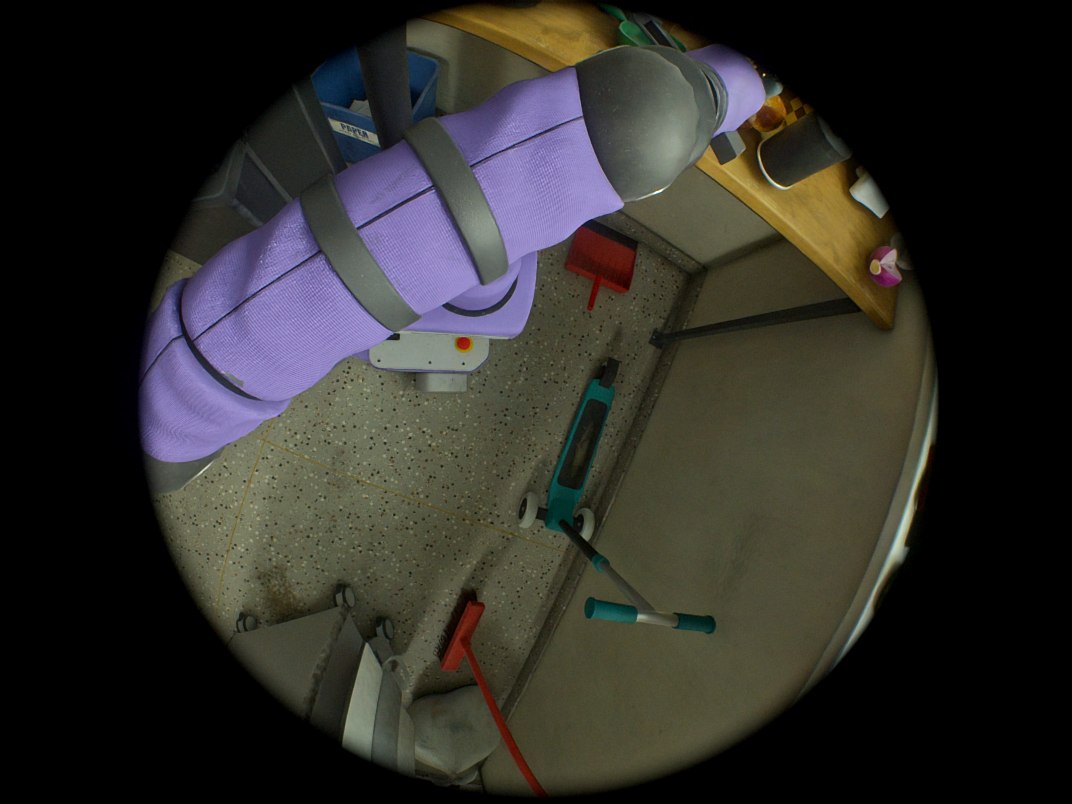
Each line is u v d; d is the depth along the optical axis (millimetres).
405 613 1144
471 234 136
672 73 132
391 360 865
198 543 963
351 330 144
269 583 1029
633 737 692
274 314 125
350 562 1094
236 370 129
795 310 743
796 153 381
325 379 1051
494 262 153
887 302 549
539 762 910
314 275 125
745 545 694
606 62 132
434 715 1033
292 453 1036
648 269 1300
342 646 892
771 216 481
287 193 255
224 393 133
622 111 135
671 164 154
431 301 155
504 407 1193
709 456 903
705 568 761
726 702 558
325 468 1063
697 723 582
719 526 778
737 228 1003
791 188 476
